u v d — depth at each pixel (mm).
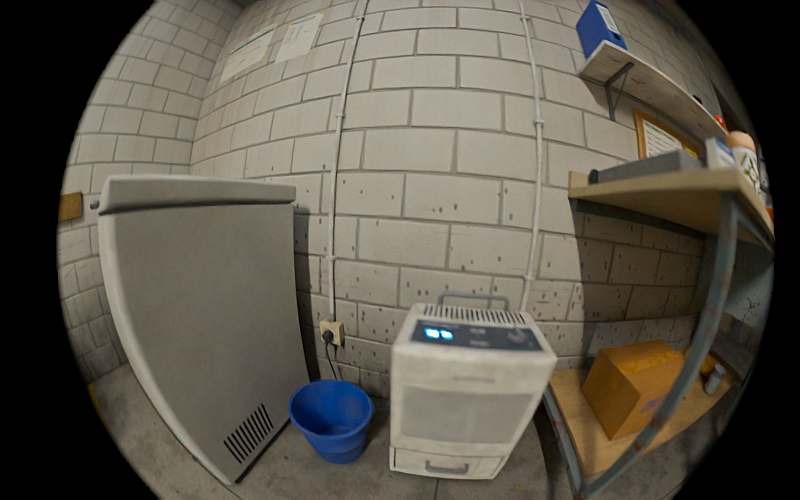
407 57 643
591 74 504
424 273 750
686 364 131
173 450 217
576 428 411
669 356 374
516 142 637
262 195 530
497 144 649
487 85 620
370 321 809
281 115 753
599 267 643
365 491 409
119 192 132
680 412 238
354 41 638
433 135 679
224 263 421
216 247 394
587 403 498
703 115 252
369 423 713
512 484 418
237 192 440
